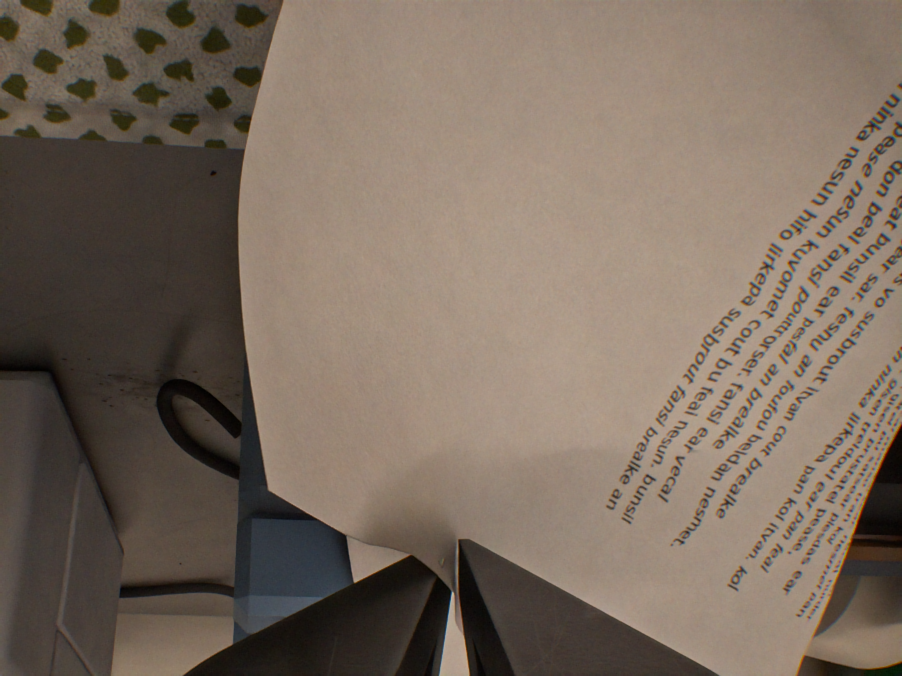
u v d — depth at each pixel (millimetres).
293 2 128
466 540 140
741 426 173
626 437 170
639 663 90
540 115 151
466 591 132
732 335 167
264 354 111
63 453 372
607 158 155
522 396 162
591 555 173
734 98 153
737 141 156
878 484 289
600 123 153
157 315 333
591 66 150
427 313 145
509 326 158
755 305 165
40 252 305
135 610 599
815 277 164
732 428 173
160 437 408
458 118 147
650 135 155
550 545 170
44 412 349
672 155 156
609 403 168
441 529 135
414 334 143
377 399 132
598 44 149
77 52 236
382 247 139
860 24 149
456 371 150
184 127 257
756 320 166
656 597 181
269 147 124
